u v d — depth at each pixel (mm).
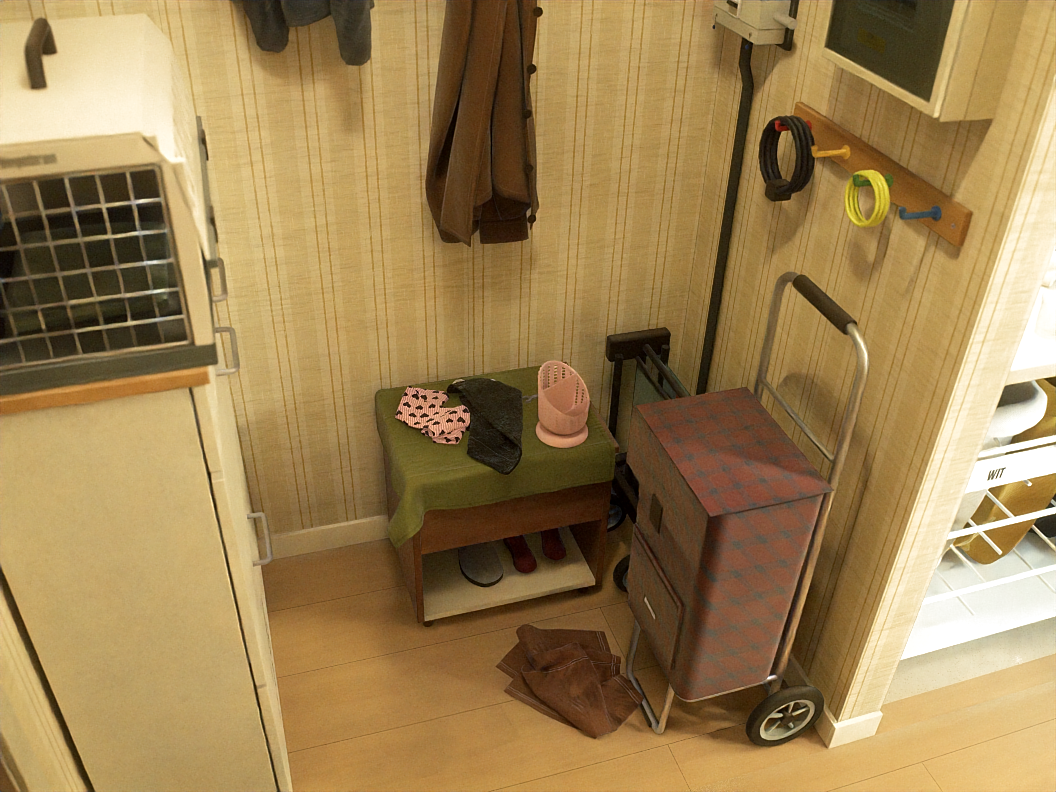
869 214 1588
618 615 2239
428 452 1968
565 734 1975
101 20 1285
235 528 1303
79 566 1230
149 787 1511
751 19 1707
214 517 1251
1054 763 1937
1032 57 1211
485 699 2040
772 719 2016
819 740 1976
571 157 1996
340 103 1790
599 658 2084
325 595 2263
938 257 1444
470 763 1914
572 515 2091
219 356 1747
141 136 961
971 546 2218
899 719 2021
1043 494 2015
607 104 1953
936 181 1422
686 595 1706
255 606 1534
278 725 1639
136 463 1170
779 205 1848
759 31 1695
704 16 1907
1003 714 2034
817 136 1666
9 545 1180
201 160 1280
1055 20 1166
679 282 2261
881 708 2043
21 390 1074
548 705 2023
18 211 1412
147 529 1230
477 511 2000
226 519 1260
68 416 1107
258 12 1595
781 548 1640
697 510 1556
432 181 1857
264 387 2084
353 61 1635
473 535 2036
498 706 2027
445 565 2262
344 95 1784
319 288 1992
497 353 2219
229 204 1834
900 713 2034
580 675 2051
